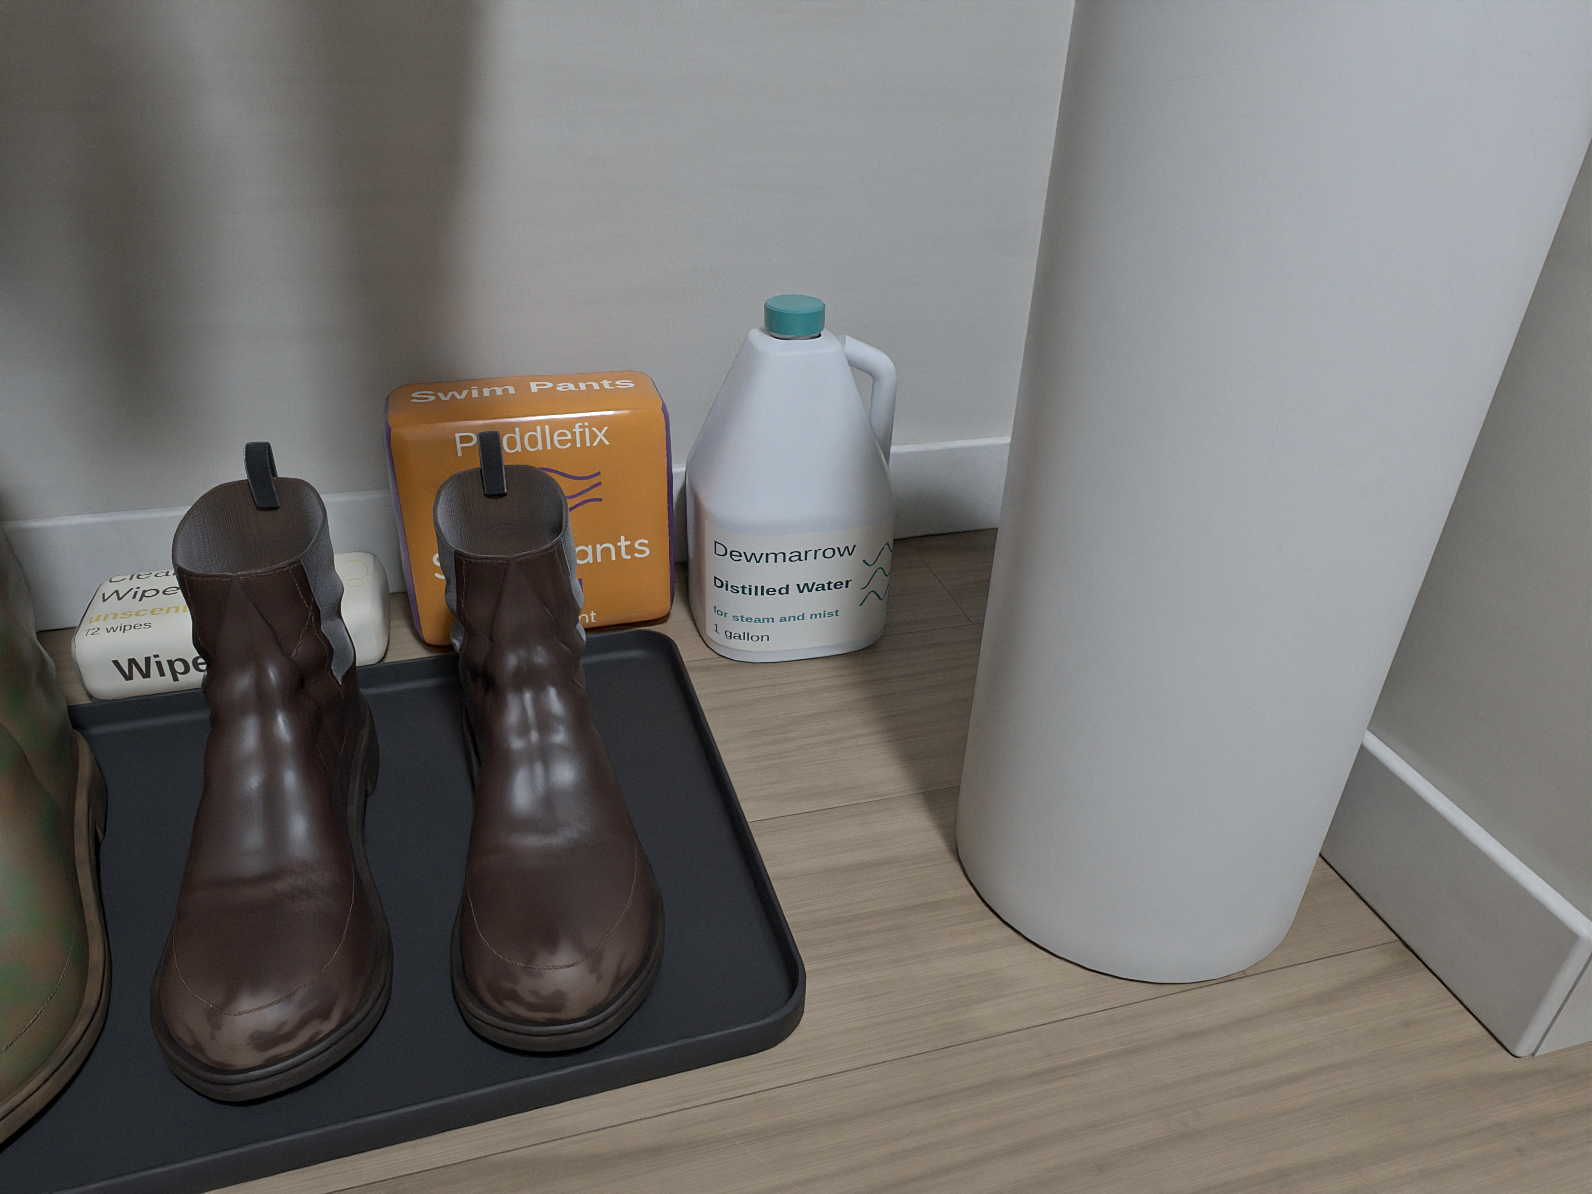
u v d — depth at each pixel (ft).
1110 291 1.431
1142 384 1.436
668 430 2.579
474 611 1.948
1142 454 1.474
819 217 2.769
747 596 2.605
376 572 2.691
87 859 1.943
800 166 2.692
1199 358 1.377
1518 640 1.751
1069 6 2.677
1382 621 1.576
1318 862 2.182
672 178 2.623
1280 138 1.230
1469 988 1.874
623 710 2.507
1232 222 1.291
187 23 2.212
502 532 2.240
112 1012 1.775
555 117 2.486
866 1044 1.788
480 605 1.939
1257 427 1.386
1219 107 1.251
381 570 2.728
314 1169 1.578
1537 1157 1.659
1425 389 1.359
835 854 2.155
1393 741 2.026
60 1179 1.540
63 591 2.679
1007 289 3.014
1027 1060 1.773
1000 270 2.980
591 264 2.672
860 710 2.559
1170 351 1.395
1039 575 1.690
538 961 1.683
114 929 1.919
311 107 2.345
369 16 2.291
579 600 2.073
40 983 1.658
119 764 2.289
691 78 2.523
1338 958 1.975
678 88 2.526
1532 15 1.142
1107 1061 1.776
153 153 2.308
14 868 1.730
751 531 2.516
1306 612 1.511
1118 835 1.763
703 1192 1.569
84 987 1.744
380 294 2.573
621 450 2.539
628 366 2.827
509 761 1.918
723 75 2.539
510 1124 1.647
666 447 2.589
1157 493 1.482
